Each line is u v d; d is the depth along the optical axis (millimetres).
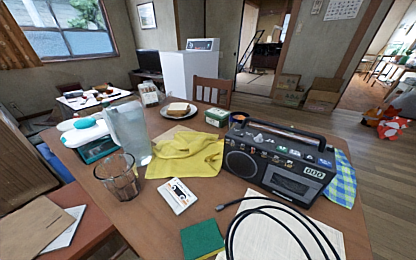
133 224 328
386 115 2050
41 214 613
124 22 3052
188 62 1965
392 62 3137
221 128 681
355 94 3188
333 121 2165
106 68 3052
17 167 964
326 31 2159
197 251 264
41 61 2324
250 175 400
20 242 528
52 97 2527
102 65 2977
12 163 939
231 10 2737
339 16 2020
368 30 1930
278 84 2580
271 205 352
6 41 1931
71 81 2664
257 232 308
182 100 1009
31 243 519
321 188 302
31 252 495
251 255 276
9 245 523
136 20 3019
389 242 877
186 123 727
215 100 2673
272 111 2497
